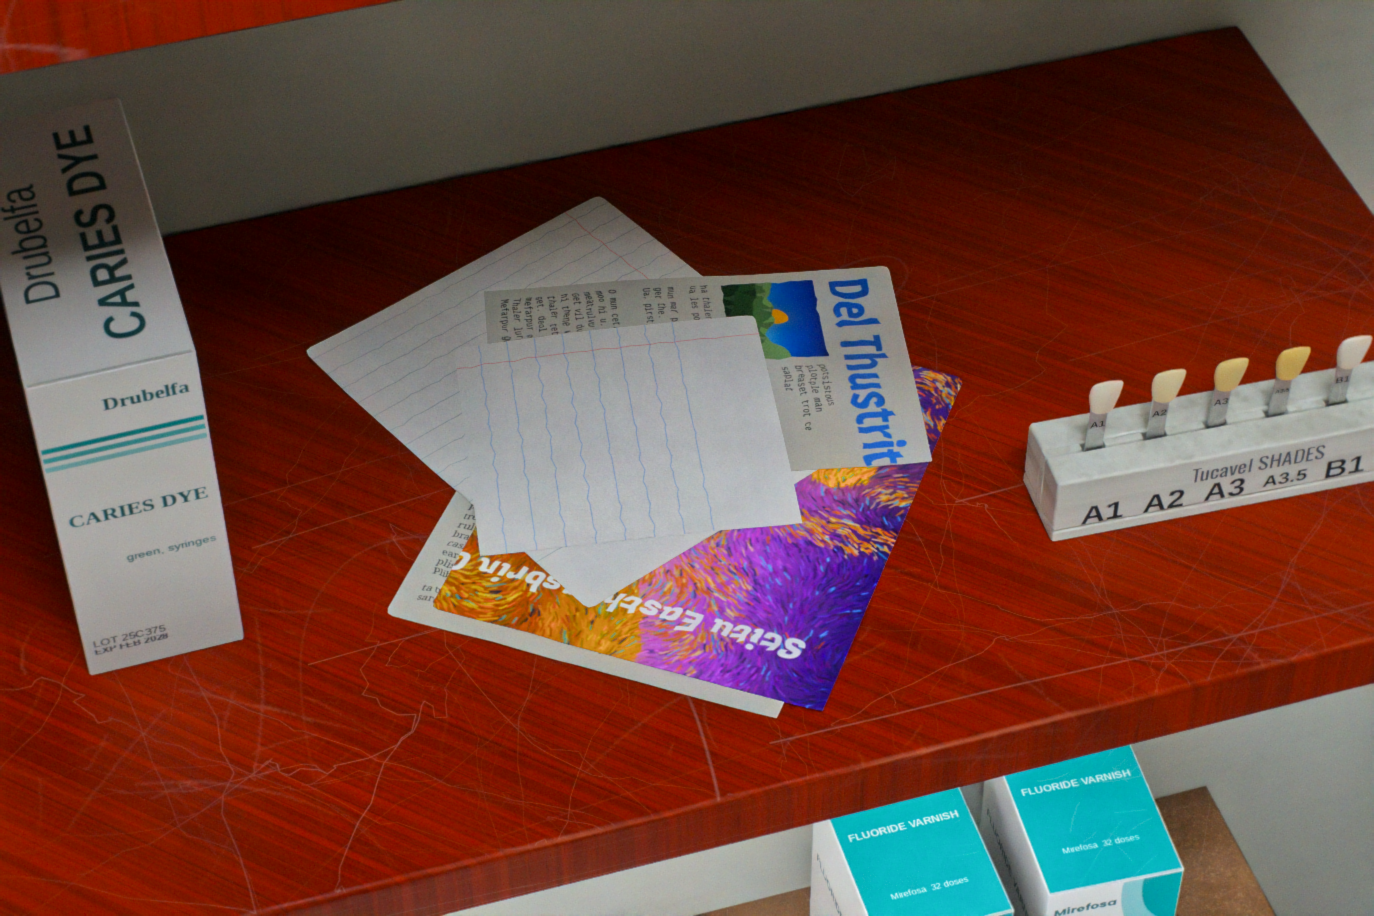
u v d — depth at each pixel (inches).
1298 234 34.03
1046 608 30.01
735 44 34.81
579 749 28.76
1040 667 29.46
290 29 32.79
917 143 35.23
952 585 30.24
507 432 31.69
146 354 26.92
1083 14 36.09
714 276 33.52
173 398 27.26
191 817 28.20
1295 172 34.81
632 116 35.11
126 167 28.80
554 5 33.64
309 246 33.99
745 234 34.09
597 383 32.20
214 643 29.67
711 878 46.18
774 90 35.48
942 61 35.95
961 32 35.72
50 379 26.70
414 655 29.62
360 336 32.87
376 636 29.80
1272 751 48.37
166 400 27.25
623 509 30.89
